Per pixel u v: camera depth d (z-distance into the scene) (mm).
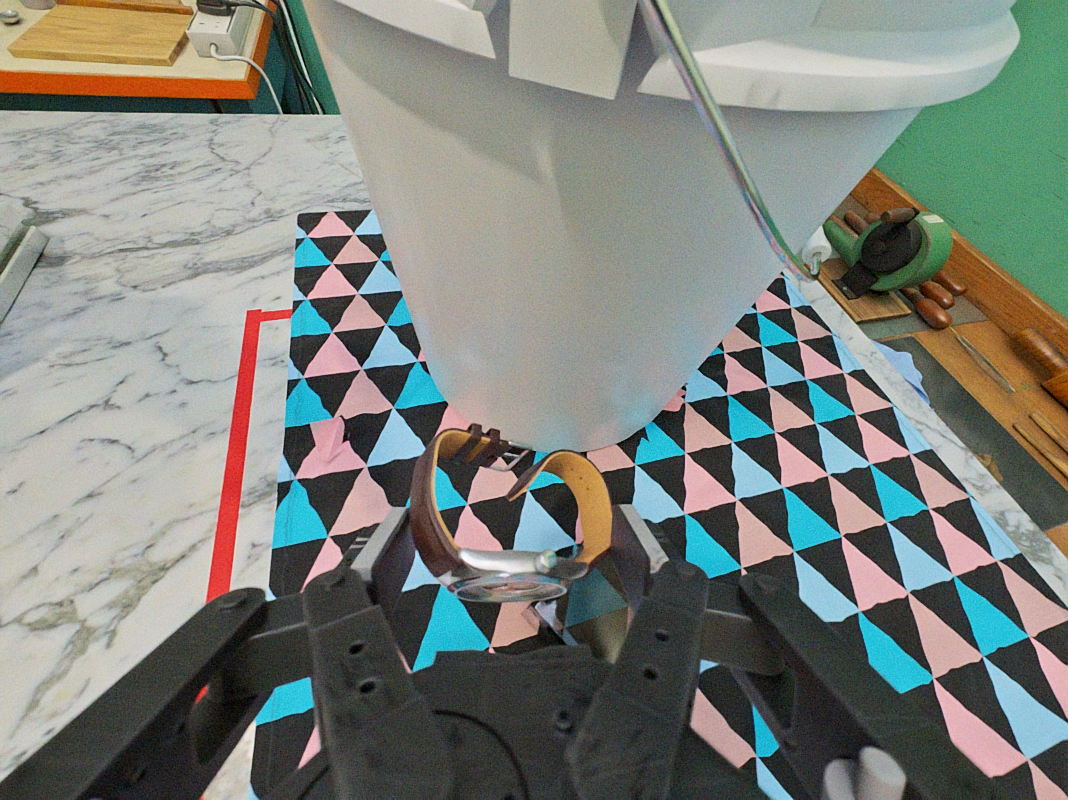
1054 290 788
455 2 88
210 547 268
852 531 325
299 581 262
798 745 76
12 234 363
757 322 449
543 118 110
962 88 111
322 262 423
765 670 92
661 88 90
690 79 80
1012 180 819
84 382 321
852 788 60
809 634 80
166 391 325
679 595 91
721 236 142
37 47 593
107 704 63
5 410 302
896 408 403
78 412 308
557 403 250
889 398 409
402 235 187
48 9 687
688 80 81
